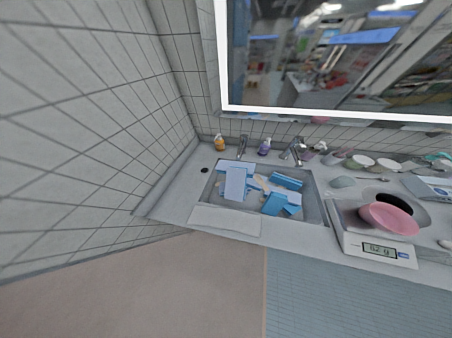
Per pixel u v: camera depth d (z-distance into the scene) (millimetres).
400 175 560
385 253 338
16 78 161
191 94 503
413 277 318
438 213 434
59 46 189
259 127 594
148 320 743
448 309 747
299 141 478
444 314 734
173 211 461
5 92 156
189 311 764
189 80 451
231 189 410
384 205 366
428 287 815
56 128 204
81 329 724
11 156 170
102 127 266
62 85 200
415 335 684
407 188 510
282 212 569
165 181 517
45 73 182
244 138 562
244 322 729
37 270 219
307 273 878
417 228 310
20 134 173
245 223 421
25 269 205
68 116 214
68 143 221
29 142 182
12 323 746
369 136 518
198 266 920
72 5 192
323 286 830
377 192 499
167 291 829
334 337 685
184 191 524
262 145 605
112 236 348
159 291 830
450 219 418
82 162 247
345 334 691
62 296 824
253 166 452
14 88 162
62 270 921
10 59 155
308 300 786
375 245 347
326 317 736
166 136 478
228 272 892
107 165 293
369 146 567
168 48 373
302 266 907
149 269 914
